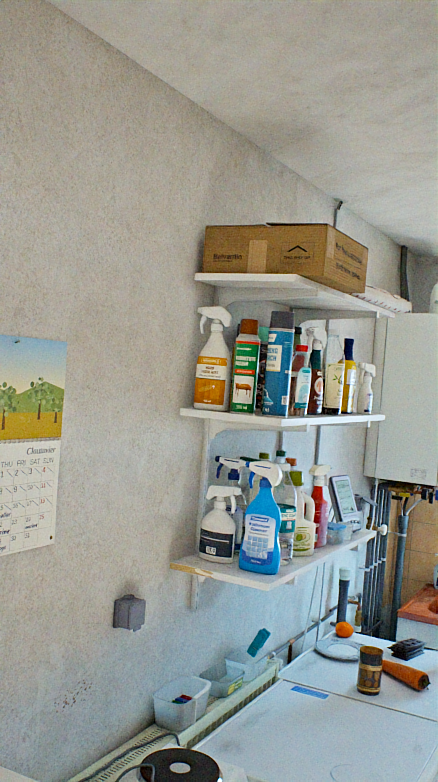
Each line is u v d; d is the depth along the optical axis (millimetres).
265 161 2320
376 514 3525
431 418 3290
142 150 1755
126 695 1879
